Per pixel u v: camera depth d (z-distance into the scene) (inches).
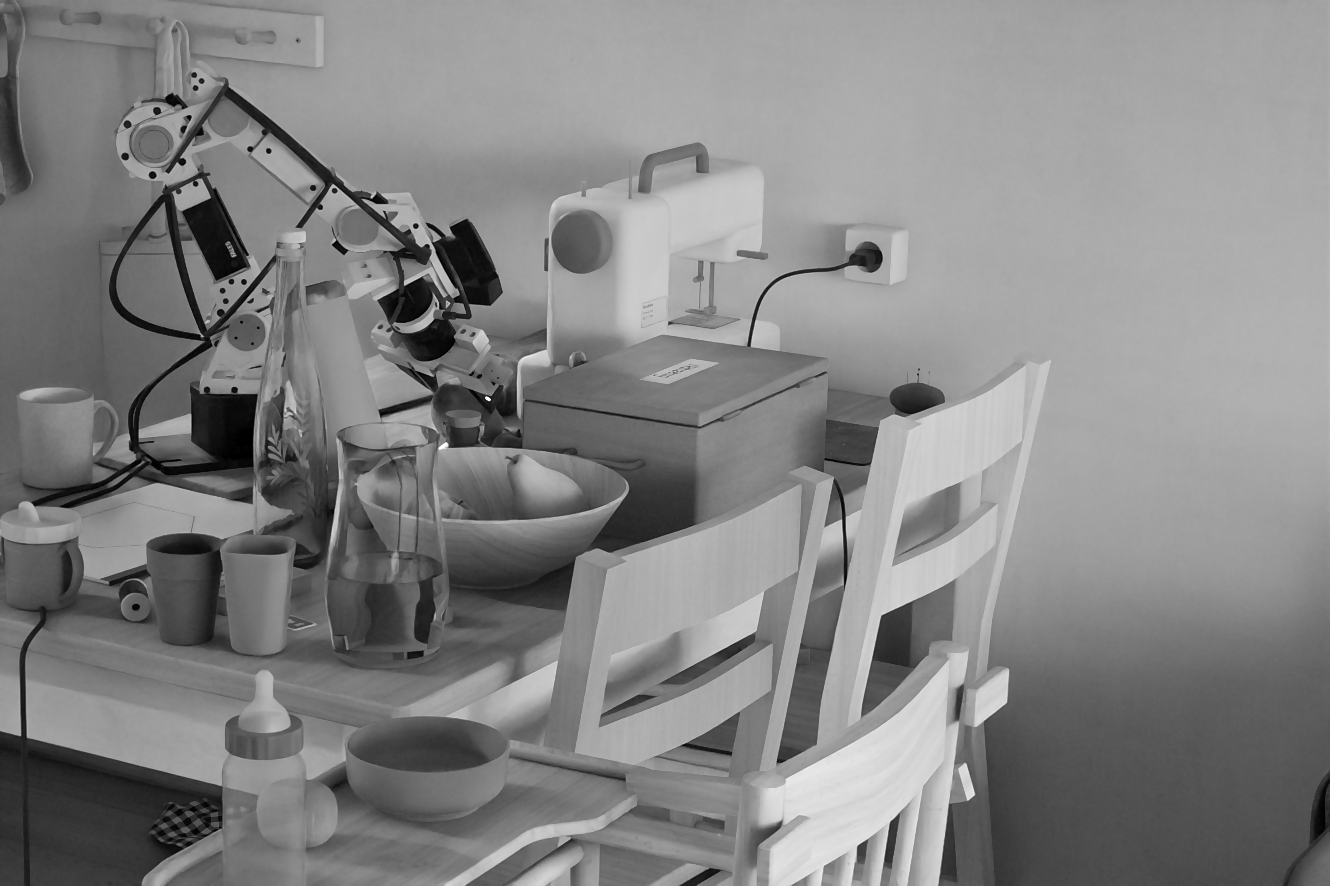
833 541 140.45
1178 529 148.77
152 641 114.80
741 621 133.67
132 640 114.85
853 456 143.01
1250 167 143.41
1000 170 149.57
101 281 173.61
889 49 151.15
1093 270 148.24
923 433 133.90
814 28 152.91
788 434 134.20
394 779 97.40
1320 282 142.87
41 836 175.00
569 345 144.30
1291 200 142.77
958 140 150.33
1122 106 145.88
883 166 152.57
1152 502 149.15
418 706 109.37
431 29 163.88
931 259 152.30
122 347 173.06
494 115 163.03
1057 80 147.21
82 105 176.42
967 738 149.33
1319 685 146.84
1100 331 148.70
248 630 112.99
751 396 130.42
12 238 180.95
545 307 163.86
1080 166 147.51
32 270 180.69
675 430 127.14
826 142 153.84
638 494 128.58
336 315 128.59
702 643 130.84
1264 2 141.53
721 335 151.64
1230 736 149.59
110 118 175.62
